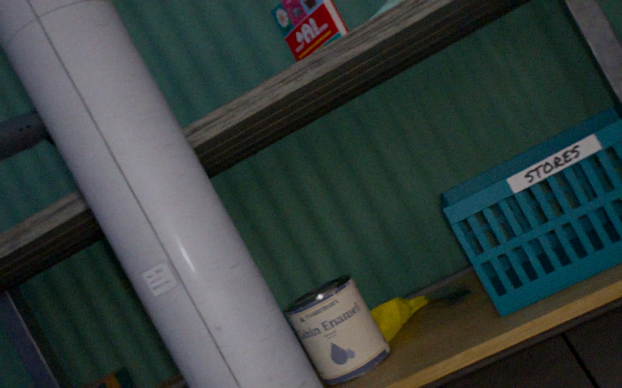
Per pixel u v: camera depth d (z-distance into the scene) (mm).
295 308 1313
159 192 815
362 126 1740
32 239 1229
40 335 1882
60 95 816
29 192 1924
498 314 1229
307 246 1791
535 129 1671
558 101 1655
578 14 1520
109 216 827
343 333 1296
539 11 1640
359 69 1259
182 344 825
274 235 1809
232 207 1828
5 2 818
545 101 1652
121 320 1922
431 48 1517
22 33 818
